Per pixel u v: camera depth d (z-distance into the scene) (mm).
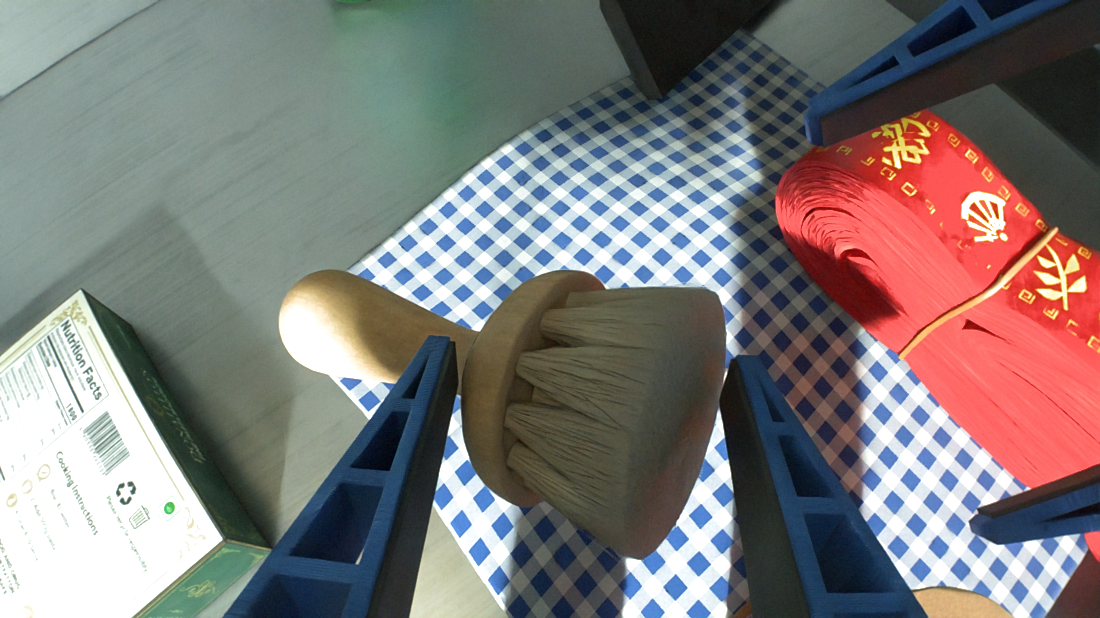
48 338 217
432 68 317
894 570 71
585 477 97
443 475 227
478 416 107
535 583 210
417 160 291
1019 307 172
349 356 143
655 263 261
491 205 277
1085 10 89
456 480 226
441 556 216
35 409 204
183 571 180
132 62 337
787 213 231
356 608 66
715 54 312
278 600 71
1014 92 1430
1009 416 200
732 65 308
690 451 116
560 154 287
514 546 215
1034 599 195
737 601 204
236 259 272
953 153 193
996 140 285
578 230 270
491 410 105
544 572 211
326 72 320
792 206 227
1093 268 173
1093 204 268
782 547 77
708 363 114
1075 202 268
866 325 235
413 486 84
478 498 223
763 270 258
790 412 97
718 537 214
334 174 290
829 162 197
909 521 212
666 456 103
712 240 265
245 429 239
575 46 319
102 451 197
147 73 331
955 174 190
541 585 209
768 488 85
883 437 226
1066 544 201
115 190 294
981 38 94
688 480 121
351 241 273
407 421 93
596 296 115
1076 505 76
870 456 223
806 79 303
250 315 260
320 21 339
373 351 140
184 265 273
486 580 211
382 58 322
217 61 330
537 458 109
